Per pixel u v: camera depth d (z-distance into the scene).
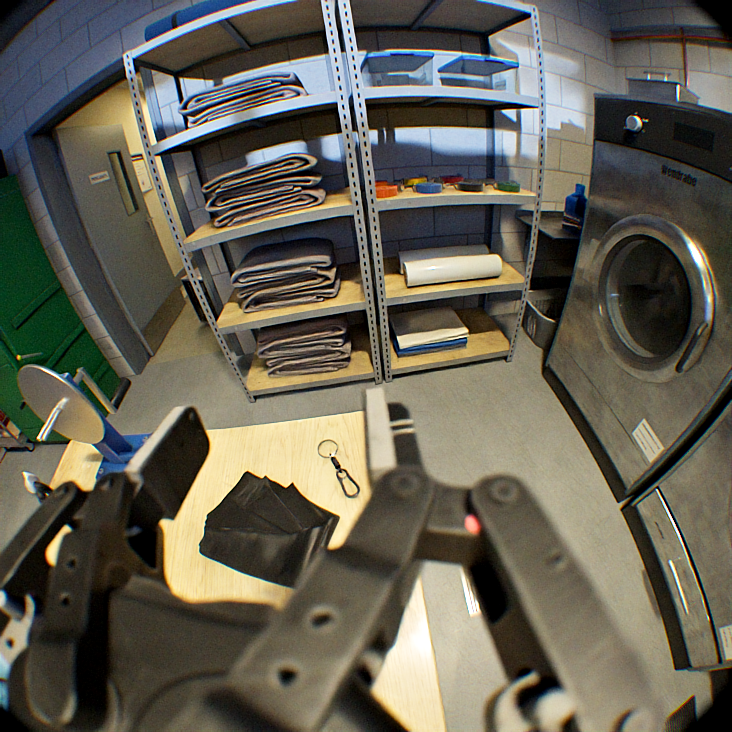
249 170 0.979
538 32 0.546
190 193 1.336
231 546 0.304
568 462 1.149
